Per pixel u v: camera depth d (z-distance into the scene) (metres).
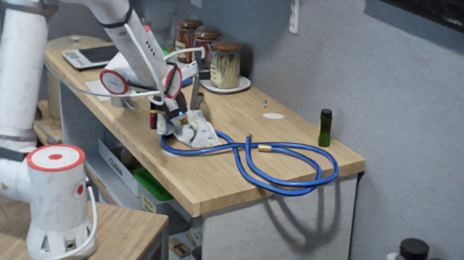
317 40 2.065
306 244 1.995
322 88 2.087
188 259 2.252
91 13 3.285
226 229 1.835
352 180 1.989
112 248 1.628
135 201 2.546
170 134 2.058
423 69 1.722
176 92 1.864
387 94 1.849
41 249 1.568
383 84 1.856
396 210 1.901
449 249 1.755
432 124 1.729
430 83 1.710
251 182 1.823
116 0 1.557
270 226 1.905
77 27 3.278
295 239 1.967
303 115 2.196
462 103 1.634
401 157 1.847
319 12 2.033
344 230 2.049
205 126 2.081
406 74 1.775
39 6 1.541
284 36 2.206
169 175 1.860
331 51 2.018
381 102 1.875
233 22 2.456
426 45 1.699
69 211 1.542
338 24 1.970
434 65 1.688
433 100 1.712
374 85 1.887
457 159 1.679
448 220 1.741
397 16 1.765
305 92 2.164
